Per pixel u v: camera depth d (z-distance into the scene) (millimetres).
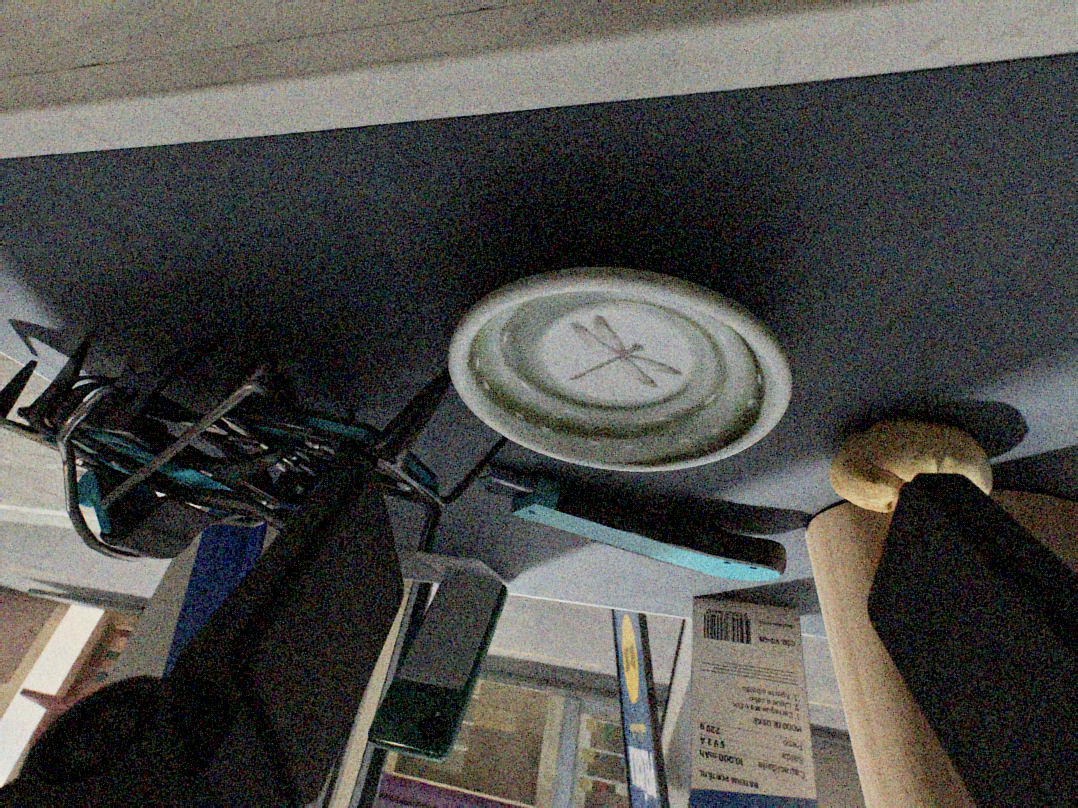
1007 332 135
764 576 267
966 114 95
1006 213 109
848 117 98
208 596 374
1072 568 184
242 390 163
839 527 229
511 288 120
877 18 85
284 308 180
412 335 181
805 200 114
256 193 138
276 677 61
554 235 133
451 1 121
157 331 208
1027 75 88
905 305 133
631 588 433
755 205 117
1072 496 197
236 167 132
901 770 184
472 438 242
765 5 88
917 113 96
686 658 1729
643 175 115
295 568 68
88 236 165
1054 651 55
